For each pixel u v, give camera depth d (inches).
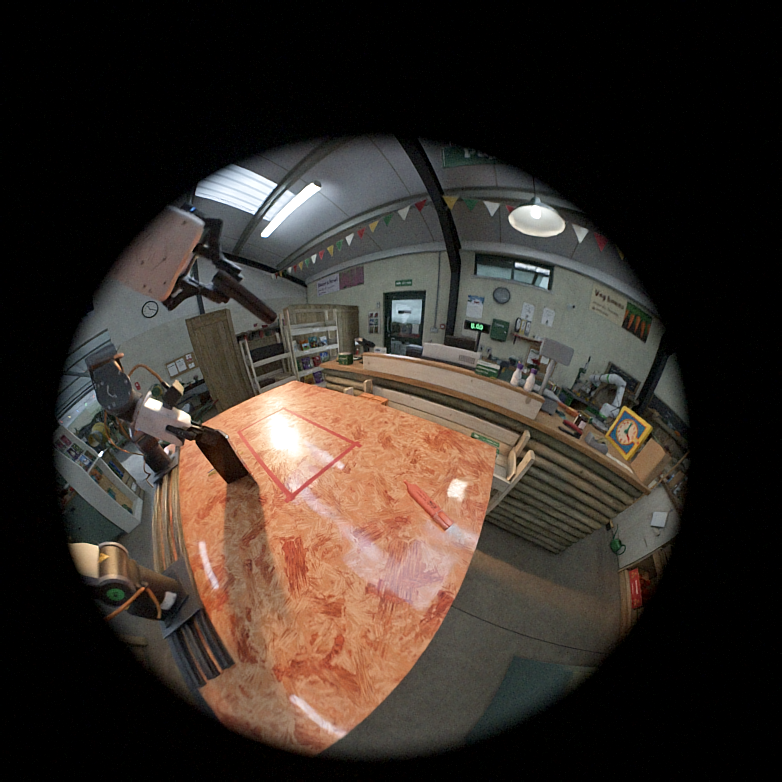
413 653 4.74
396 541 10.36
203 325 50.34
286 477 14.75
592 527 18.37
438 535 10.49
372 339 146.49
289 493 13.35
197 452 17.50
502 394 24.52
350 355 45.01
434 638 21.11
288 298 139.23
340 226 56.14
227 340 66.74
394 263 87.49
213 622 4.41
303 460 16.56
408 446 18.19
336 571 8.74
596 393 49.51
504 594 25.61
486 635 18.85
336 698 2.55
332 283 126.86
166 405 6.39
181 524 9.05
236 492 12.97
